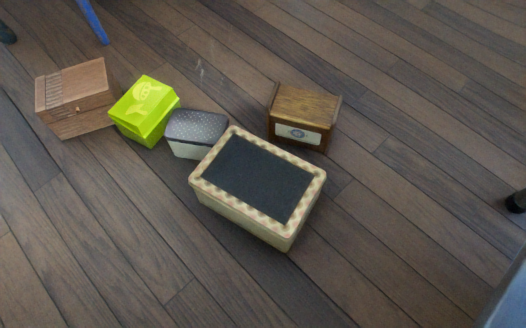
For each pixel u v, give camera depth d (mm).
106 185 793
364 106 896
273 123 782
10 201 775
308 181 665
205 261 700
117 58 1006
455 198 759
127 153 836
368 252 702
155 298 665
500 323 407
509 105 890
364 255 700
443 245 706
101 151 841
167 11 1112
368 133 852
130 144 849
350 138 846
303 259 698
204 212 754
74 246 720
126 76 967
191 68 978
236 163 688
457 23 1062
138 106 785
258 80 950
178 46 1025
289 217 628
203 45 1025
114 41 1045
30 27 1096
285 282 676
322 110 741
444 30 1044
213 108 903
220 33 1051
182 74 968
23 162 829
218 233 729
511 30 1041
